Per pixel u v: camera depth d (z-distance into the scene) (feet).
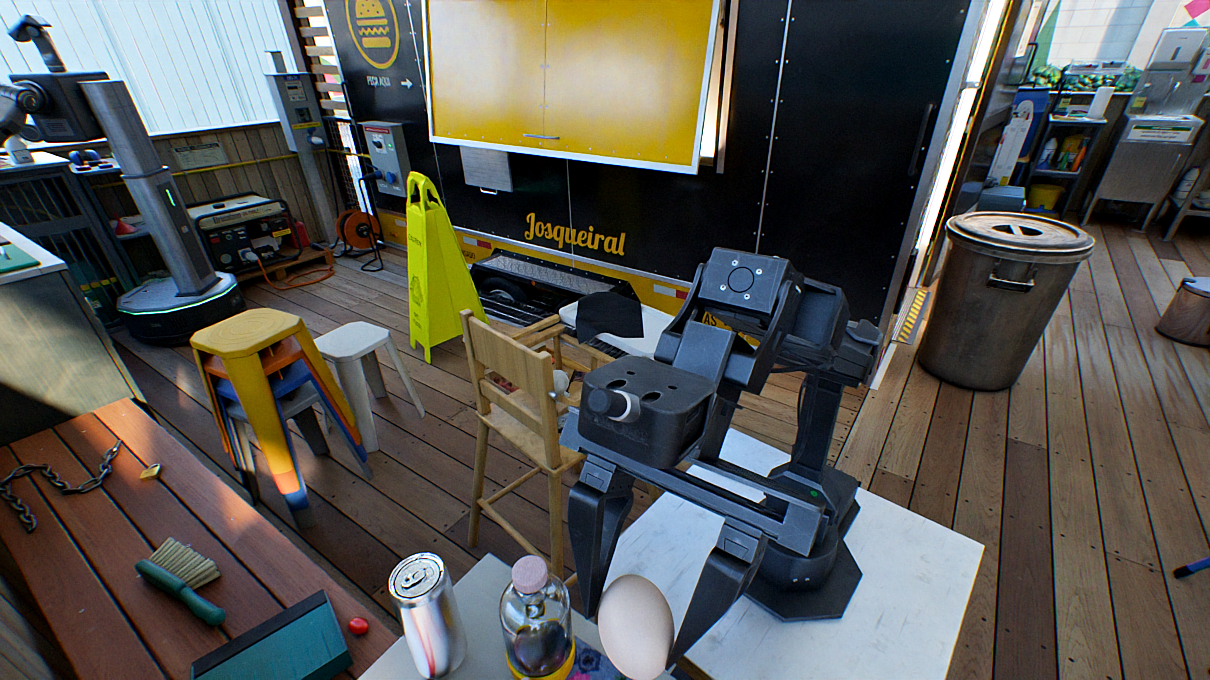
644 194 9.385
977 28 6.227
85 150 10.178
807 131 7.410
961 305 7.820
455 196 12.389
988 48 9.268
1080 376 8.595
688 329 0.911
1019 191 13.192
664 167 8.130
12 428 5.527
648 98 8.020
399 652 1.974
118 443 5.217
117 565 4.072
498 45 9.347
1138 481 6.588
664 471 0.945
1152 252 13.189
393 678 1.894
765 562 2.544
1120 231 14.584
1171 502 6.295
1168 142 13.516
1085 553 5.701
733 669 2.261
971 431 7.454
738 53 7.488
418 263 8.750
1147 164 13.853
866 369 1.664
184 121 29.870
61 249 9.988
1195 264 12.473
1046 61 25.011
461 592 2.182
